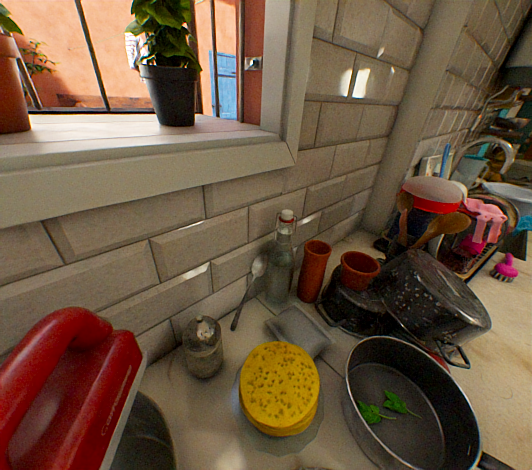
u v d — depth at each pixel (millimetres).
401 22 556
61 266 285
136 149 273
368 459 362
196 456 352
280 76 380
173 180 309
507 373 496
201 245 421
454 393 387
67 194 237
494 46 901
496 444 389
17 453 174
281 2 337
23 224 238
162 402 408
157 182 295
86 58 3345
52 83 3222
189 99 400
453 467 327
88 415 199
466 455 323
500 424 415
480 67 890
